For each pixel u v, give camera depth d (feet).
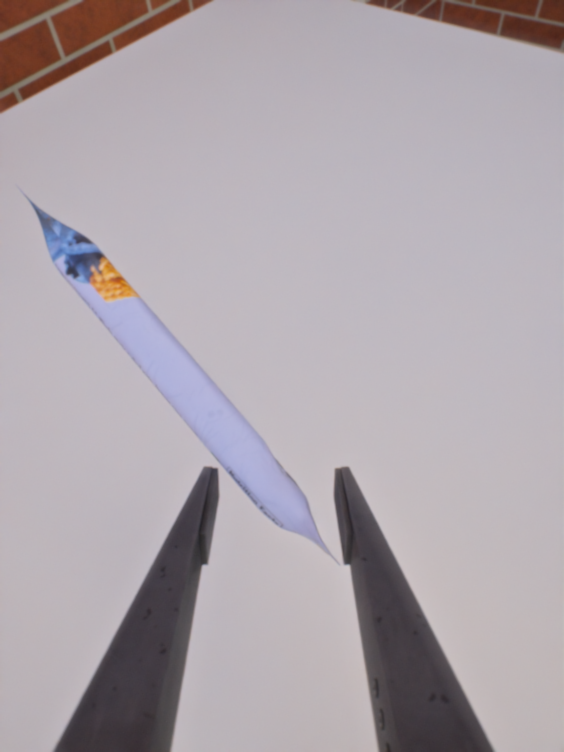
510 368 1.369
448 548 1.119
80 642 1.060
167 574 0.412
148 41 2.605
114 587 1.117
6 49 2.907
